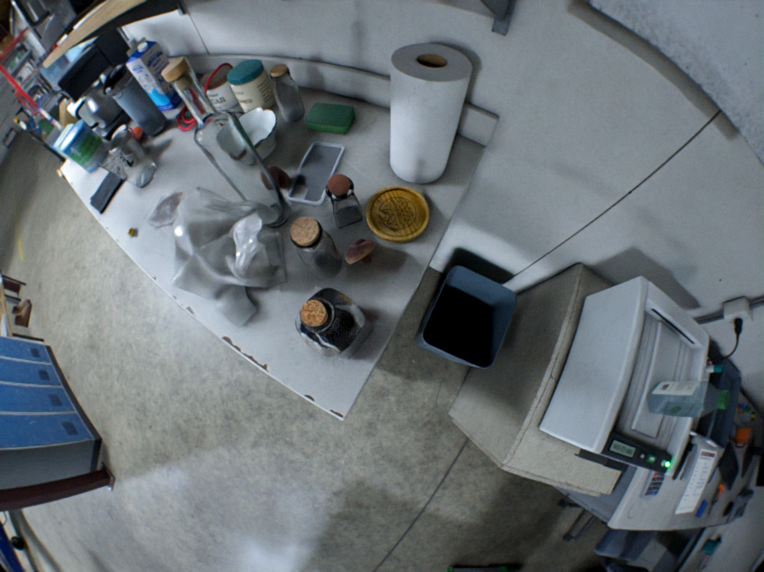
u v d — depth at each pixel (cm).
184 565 87.2
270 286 45.2
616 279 65.6
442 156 43.6
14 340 85.8
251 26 45.6
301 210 49.0
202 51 58.2
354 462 115.7
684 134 22.7
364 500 109.6
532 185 57.5
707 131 18.5
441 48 30.4
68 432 86.1
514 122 45.2
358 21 38.4
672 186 31.7
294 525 104.6
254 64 47.2
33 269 152.8
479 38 32.7
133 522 93.6
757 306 24.9
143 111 49.1
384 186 50.0
